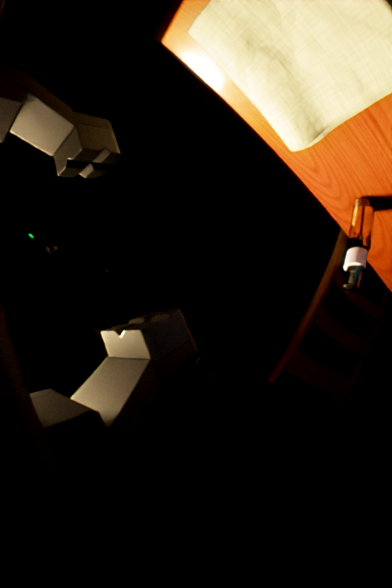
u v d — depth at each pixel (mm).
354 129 172
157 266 2375
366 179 177
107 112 1920
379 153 159
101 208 3417
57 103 77
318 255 992
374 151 163
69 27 1698
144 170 2000
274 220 1290
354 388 319
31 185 3191
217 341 839
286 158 242
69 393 1254
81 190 3594
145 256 2992
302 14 163
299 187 1066
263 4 180
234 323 915
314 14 156
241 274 1213
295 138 204
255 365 762
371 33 127
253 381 687
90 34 1582
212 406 639
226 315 965
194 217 1874
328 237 1040
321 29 158
